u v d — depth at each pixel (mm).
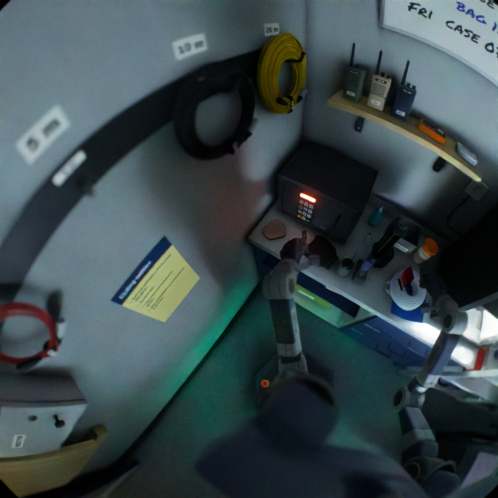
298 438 175
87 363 379
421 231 778
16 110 92
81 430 392
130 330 503
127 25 138
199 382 1285
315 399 208
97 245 315
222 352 1389
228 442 169
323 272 772
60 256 249
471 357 467
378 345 1025
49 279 239
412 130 423
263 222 909
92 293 342
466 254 507
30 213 173
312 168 731
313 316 1453
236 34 288
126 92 218
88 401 410
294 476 133
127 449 894
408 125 436
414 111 454
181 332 808
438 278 474
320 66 538
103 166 255
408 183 690
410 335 669
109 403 523
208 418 1140
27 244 182
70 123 174
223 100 393
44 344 224
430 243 645
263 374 1084
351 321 1039
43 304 235
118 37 144
